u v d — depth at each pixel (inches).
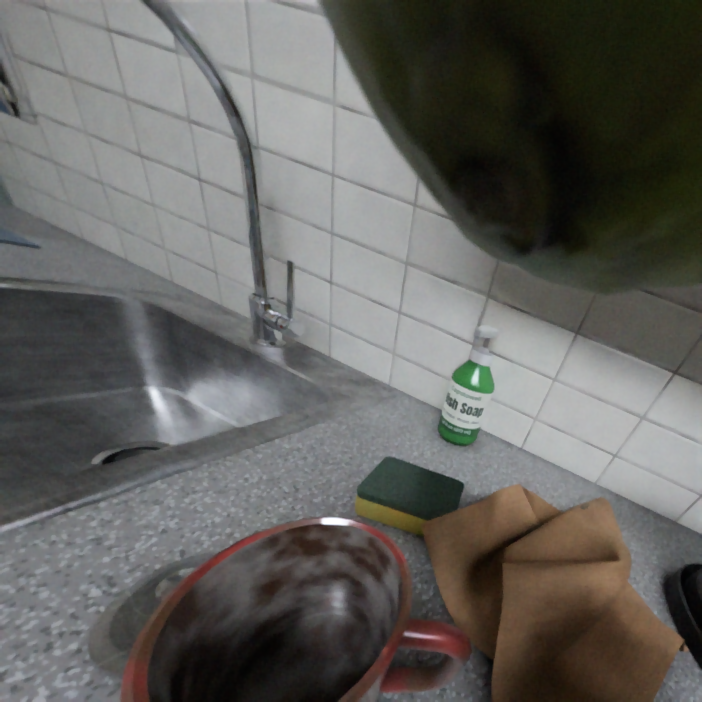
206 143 16.93
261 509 8.46
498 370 16.94
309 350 20.18
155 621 3.10
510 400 17.51
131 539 6.65
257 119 15.38
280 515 8.51
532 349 15.76
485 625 7.66
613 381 15.07
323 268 17.90
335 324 19.41
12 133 21.77
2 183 25.18
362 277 17.28
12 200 25.73
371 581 5.72
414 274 16.15
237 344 17.36
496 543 10.33
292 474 10.04
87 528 6.53
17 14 17.42
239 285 20.75
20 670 4.57
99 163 20.22
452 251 14.97
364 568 5.64
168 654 3.25
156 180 19.24
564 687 6.96
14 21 17.68
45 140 20.97
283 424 12.12
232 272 20.45
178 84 15.99
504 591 6.20
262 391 18.18
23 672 4.56
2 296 13.97
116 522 6.84
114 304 17.33
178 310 18.39
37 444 14.01
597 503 11.62
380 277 16.90
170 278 22.80
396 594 4.82
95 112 18.55
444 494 10.20
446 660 4.91
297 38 13.25
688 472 15.80
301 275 18.65
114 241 23.12
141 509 7.29
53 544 6.07
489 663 7.04
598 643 8.08
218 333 17.60
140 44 15.74
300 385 16.97
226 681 4.86
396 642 3.74
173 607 3.28
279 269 19.01
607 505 12.08
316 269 18.09
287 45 13.50
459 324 16.53
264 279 16.70
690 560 14.25
